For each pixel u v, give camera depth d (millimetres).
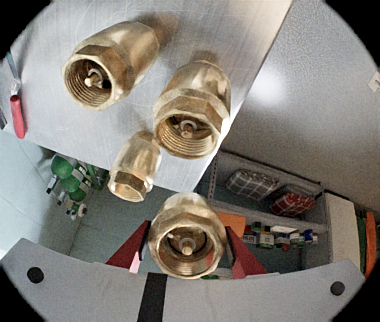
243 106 1157
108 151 252
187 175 261
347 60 663
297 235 1285
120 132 216
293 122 1151
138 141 192
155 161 196
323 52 701
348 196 1672
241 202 1731
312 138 1208
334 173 1437
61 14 97
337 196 1655
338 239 1274
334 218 1403
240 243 100
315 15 549
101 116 199
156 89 160
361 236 1598
